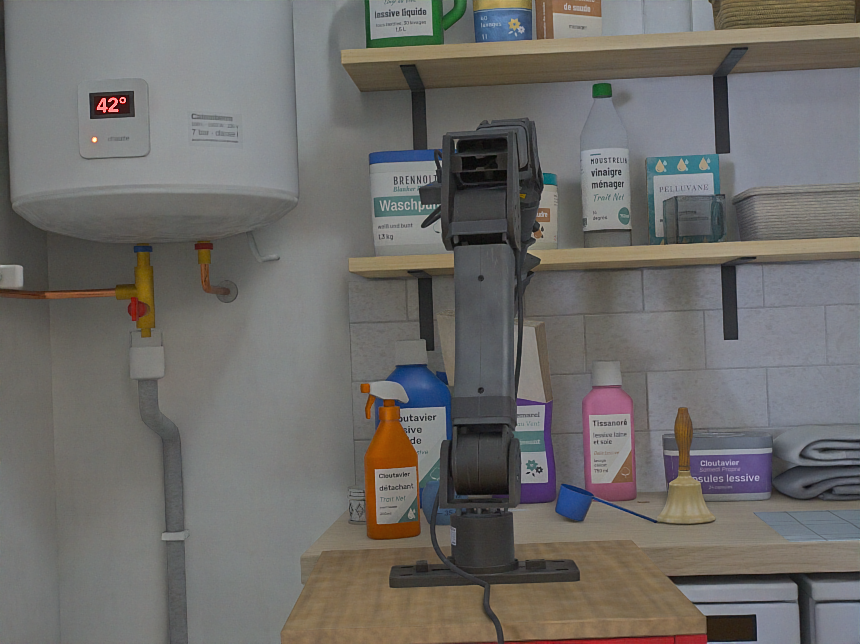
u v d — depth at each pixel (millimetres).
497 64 2146
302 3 2356
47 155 1939
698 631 1168
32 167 1960
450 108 2337
